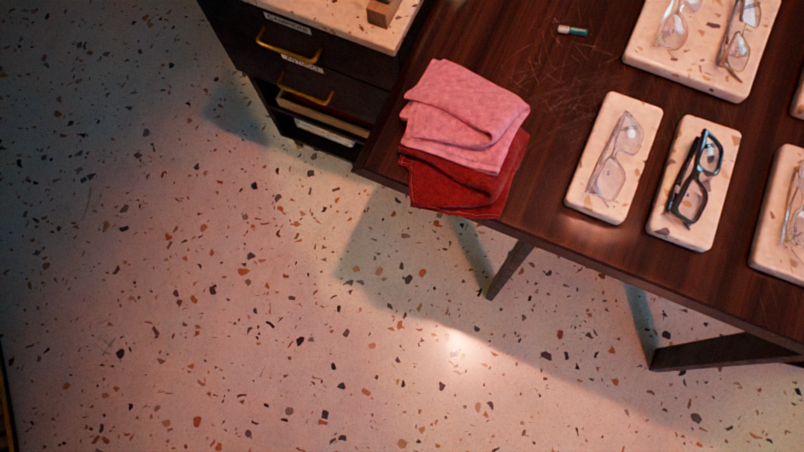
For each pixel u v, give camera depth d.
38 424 1.405
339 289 1.480
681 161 0.731
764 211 0.711
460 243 1.506
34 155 1.641
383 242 1.516
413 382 1.399
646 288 0.731
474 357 1.412
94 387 1.428
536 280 1.467
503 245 1.500
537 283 1.464
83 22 1.781
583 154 0.741
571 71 0.805
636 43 0.788
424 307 1.456
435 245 1.507
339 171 1.587
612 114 0.756
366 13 0.862
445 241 1.510
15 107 1.694
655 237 0.724
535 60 0.813
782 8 0.823
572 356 1.404
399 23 0.854
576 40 0.820
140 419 1.399
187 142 1.634
